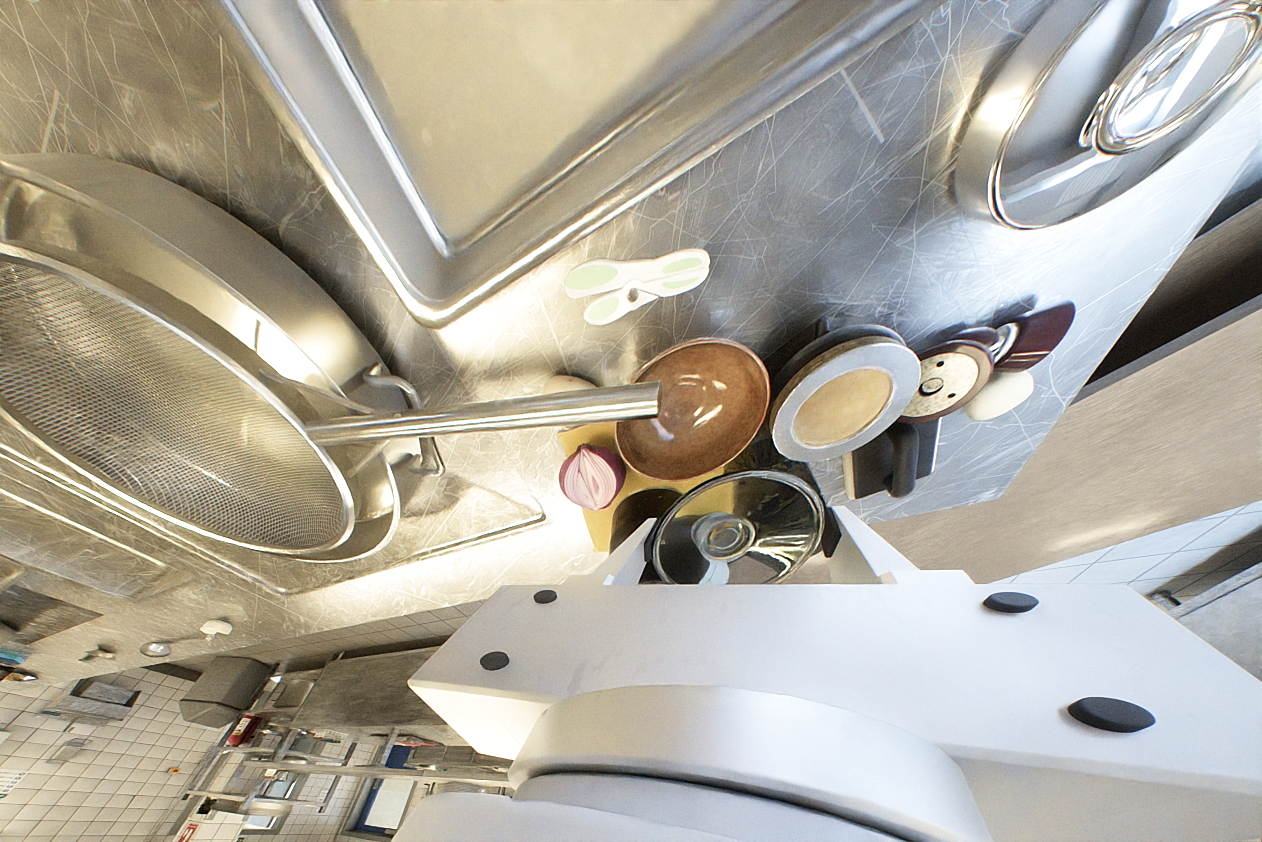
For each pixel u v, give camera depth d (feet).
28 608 3.085
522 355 1.041
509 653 0.255
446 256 0.851
